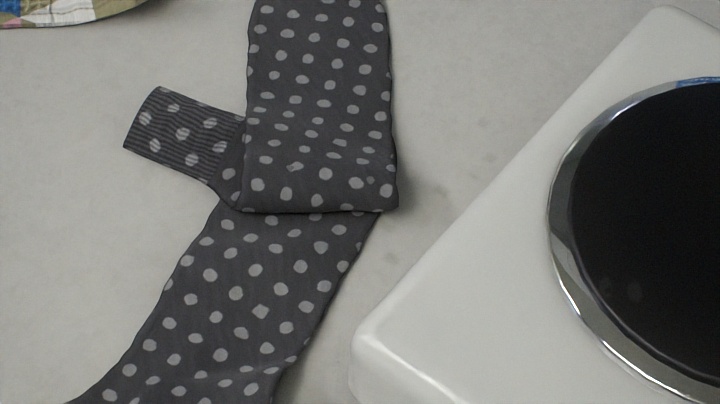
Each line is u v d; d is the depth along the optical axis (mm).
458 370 608
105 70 769
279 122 737
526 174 663
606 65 701
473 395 603
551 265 635
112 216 720
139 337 679
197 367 671
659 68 699
